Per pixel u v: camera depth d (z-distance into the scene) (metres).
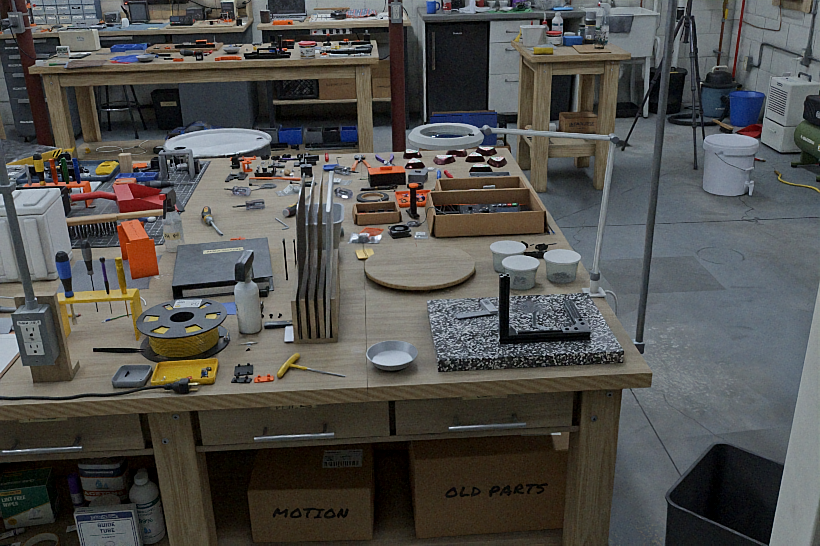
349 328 1.968
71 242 2.516
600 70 5.045
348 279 2.231
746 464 1.834
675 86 7.133
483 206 2.563
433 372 1.773
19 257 1.626
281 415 1.794
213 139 3.813
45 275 2.241
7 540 2.112
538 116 5.122
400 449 2.433
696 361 3.308
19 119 6.633
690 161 5.899
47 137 5.240
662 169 5.732
